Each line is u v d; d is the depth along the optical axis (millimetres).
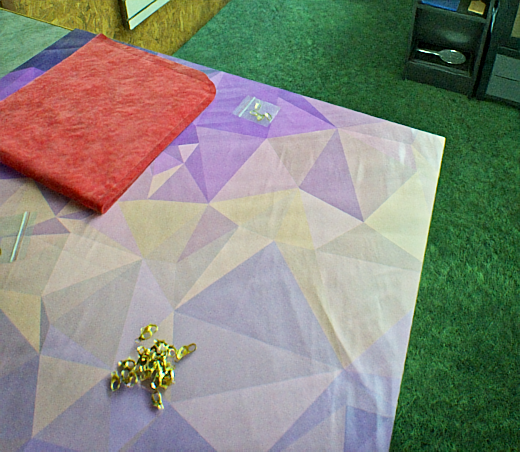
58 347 286
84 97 455
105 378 274
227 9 2608
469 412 1137
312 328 302
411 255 347
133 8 1846
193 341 292
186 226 357
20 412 259
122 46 526
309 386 276
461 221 1571
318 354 290
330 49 2352
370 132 449
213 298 314
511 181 1727
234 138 434
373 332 302
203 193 382
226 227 358
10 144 401
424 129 1916
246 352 289
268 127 448
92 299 310
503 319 1321
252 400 269
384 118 1967
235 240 350
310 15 2599
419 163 421
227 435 255
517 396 1164
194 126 443
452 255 1473
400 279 332
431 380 1189
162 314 304
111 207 367
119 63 501
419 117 1983
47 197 372
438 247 1493
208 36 2383
